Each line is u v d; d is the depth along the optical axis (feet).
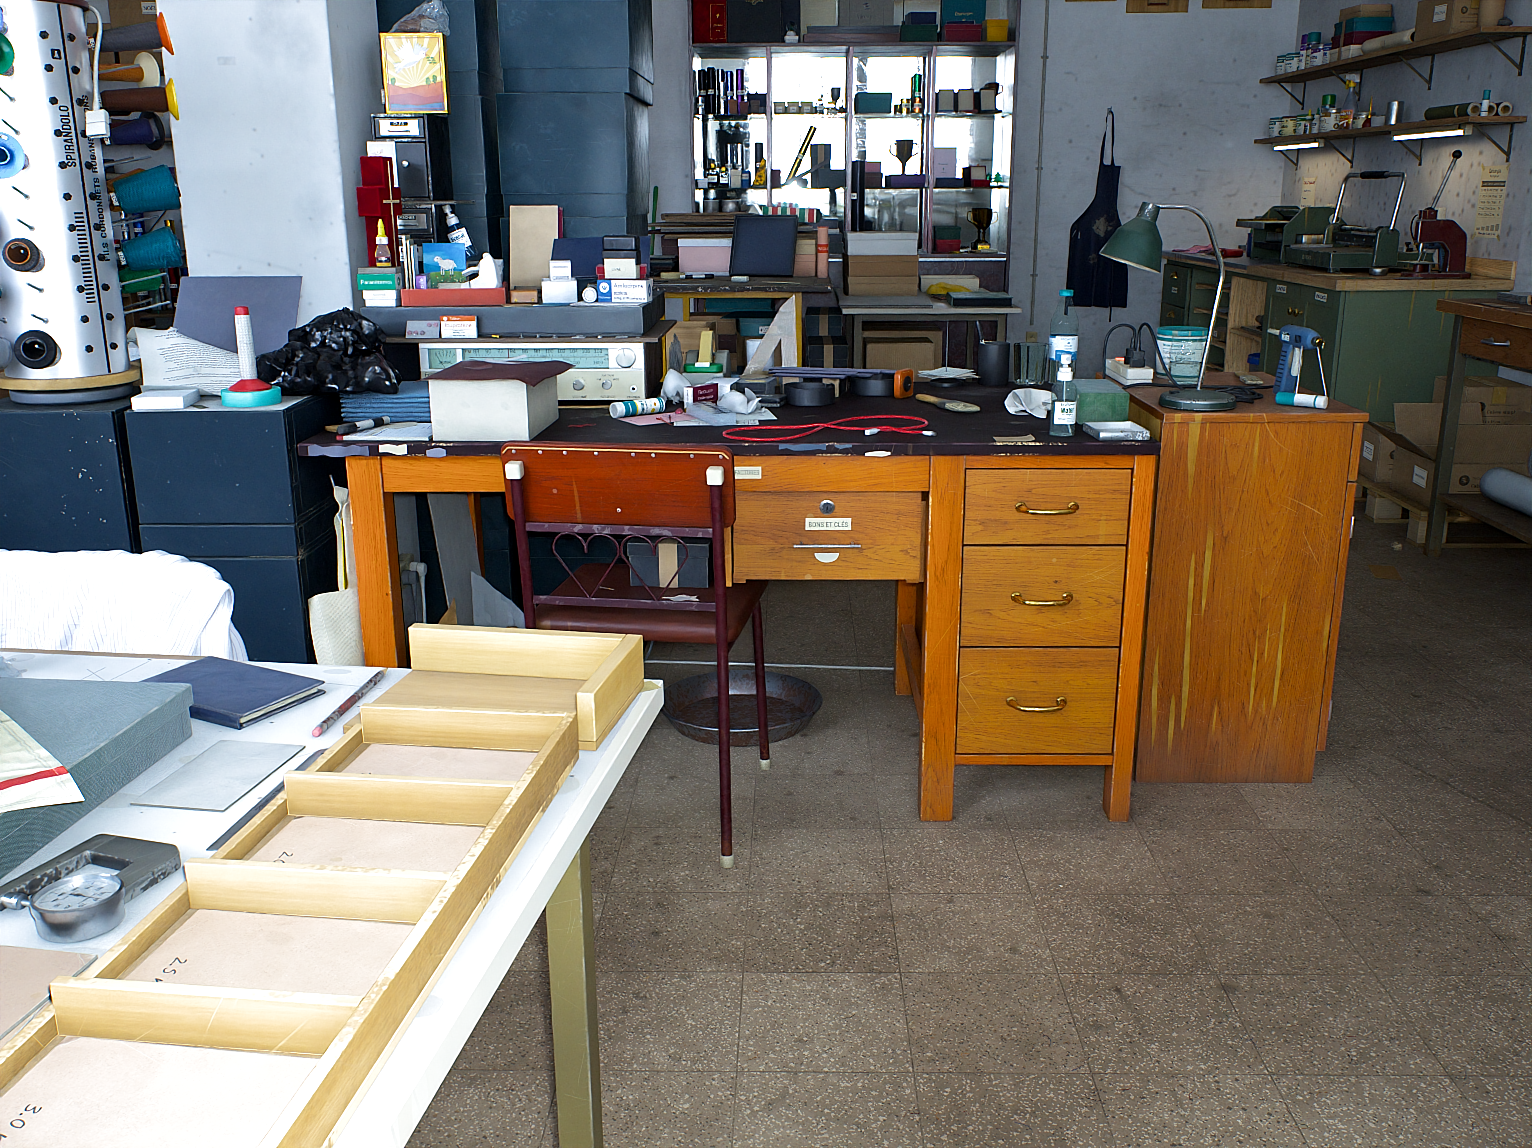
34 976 2.492
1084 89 24.842
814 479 8.050
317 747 3.586
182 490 8.047
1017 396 8.907
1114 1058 6.285
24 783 3.014
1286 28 24.502
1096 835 8.452
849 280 18.671
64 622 5.135
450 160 10.290
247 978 2.459
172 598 5.052
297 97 9.356
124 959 2.509
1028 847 8.302
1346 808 8.805
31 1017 2.384
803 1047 6.376
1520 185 16.967
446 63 9.604
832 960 7.094
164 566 5.059
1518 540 15.242
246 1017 2.261
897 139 24.816
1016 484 8.047
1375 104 21.200
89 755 3.188
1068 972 6.977
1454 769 9.388
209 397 8.359
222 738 3.648
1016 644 8.325
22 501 8.070
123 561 5.102
